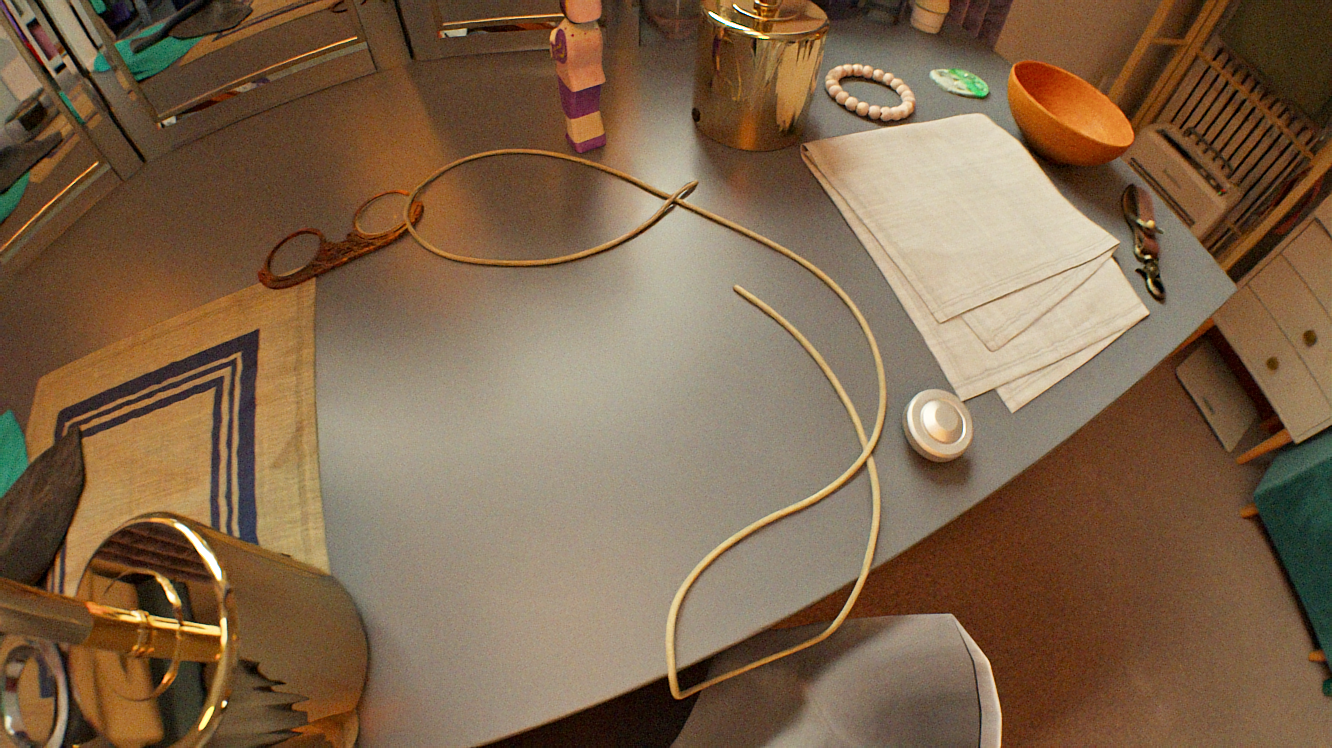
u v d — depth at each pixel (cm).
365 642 19.1
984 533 94.2
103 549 12.0
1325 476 67.5
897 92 40.4
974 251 31.0
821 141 34.9
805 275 30.0
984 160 36.3
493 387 25.8
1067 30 82.6
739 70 30.2
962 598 87.9
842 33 46.4
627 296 28.8
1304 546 73.3
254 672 12.0
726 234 31.3
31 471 20.5
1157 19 76.2
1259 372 89.9
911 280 29.7
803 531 22.8
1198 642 79.0
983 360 27.3
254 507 21.9
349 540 21.6
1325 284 68.0
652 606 21.0
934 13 46.6
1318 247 67.6
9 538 17.9
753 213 32.3
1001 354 27.5
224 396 24.7
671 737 41.9
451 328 27.5
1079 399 26.5
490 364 26.5
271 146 36.2
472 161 34.4
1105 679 77.8
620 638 20.3
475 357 26.7
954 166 35.5
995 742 17.5
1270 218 69.8
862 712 20.4
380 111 38.0
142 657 10.4
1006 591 88.2
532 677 19.3
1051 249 31.8
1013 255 31.2
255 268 29.5
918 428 23.3
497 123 36.7
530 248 30.4
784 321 27.9
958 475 24.2
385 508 22.5
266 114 38.9
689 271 29.8
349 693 17.2
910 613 86.9
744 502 23.4
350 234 30.5
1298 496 74.8
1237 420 105.1
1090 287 30.6
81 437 22.5
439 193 32.8
